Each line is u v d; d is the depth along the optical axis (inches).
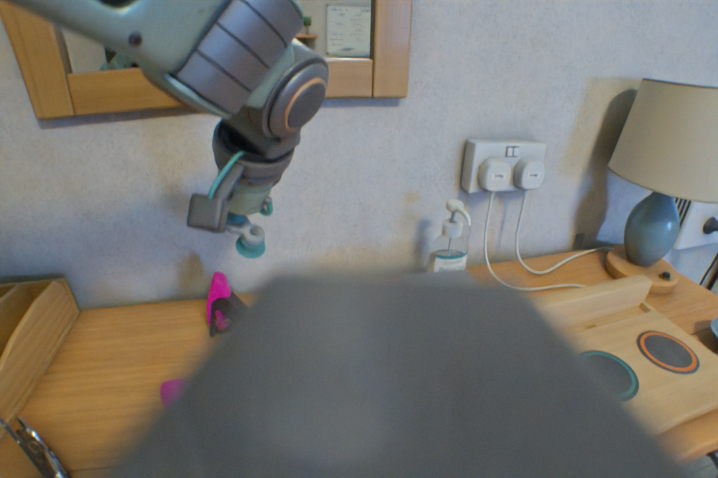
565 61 23.46
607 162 28.49
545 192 28.17
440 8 20.08
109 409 15.58
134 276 22.81
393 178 24.41
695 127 19.34
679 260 38.31
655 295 24.95
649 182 21.85
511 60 22.56
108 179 19.70
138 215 21.15
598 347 19.25
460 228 22.78
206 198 9.76
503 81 23.11
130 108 17.56
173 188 21.03
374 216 25.34
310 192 23.42
